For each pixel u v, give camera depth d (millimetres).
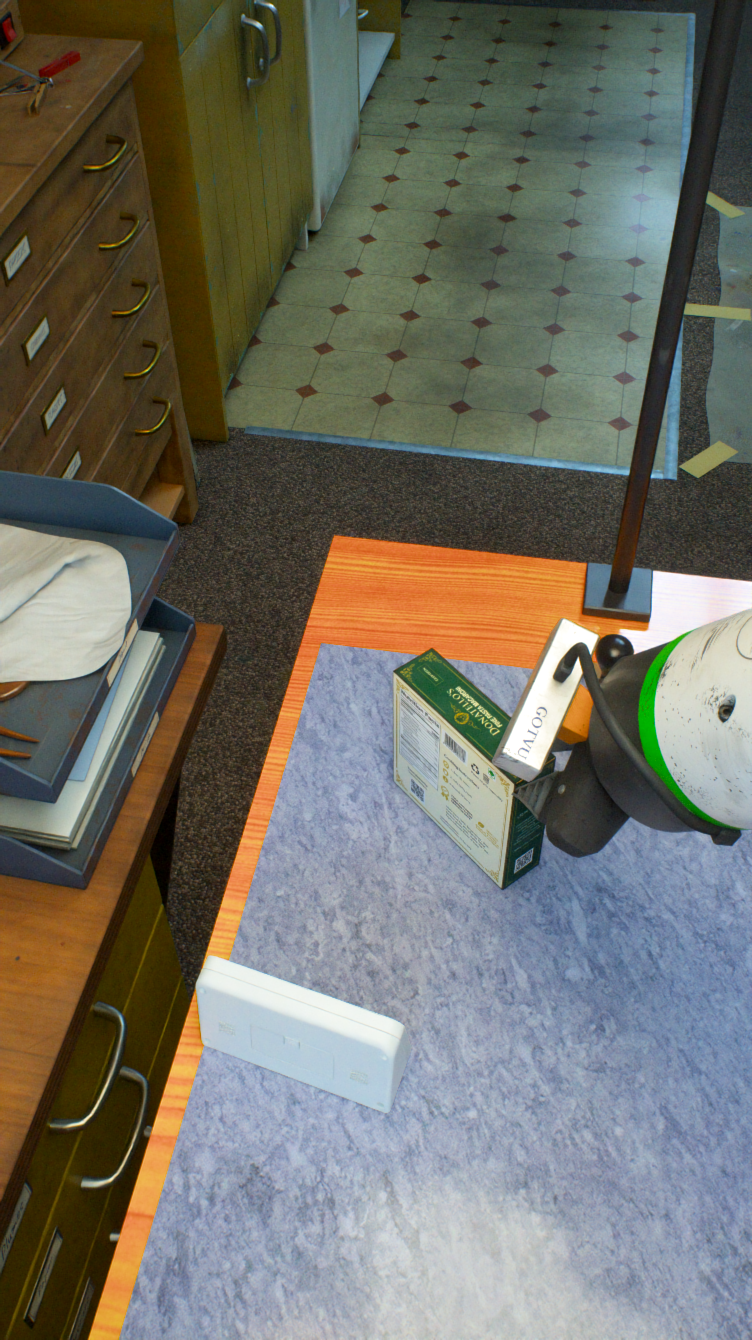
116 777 928
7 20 1605
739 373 2568
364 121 3435
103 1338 685
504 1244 715
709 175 791
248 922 864
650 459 961
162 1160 752
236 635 2064
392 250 2939
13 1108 756
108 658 851
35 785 773
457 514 2271
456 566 1116
